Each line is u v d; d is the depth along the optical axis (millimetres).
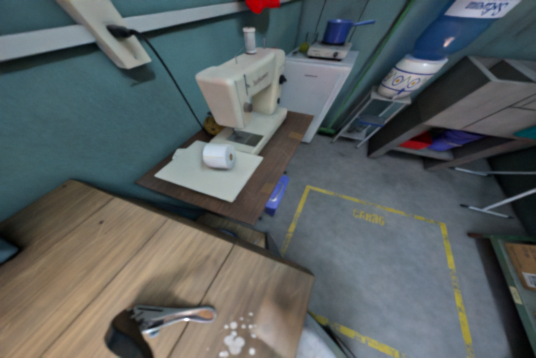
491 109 708
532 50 741
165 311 166
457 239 968
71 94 246
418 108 1023
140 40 292
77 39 219
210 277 193
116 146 341
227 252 211
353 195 1166
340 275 850
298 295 182
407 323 731
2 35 177
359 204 1119
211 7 376
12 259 205
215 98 278
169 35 332
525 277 730
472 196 1160
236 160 385
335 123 1593
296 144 510
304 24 928
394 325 727
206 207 369
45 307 176
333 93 918
